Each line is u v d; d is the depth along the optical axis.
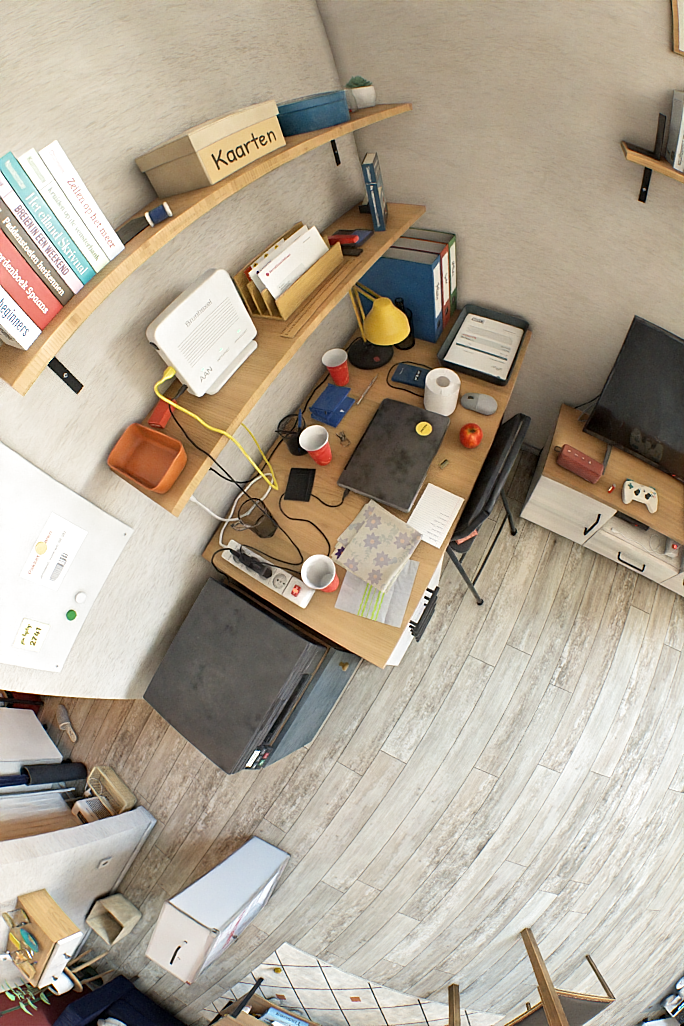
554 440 1.206
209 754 0.804
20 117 0.177
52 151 0.197
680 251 0.534
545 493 1.269
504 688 1.351
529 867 0.959
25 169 0.185
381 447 1.036
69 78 0.183
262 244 0.760
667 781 0.923
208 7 0.212
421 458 0.996
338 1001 0.712
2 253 0.227
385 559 0.919
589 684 1.253
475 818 1.138
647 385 0.798
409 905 0.995
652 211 0.503
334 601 0.918
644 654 1.222
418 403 1.098
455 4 0.245
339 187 0.856
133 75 0.260
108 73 0.225
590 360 1.080
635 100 0.267
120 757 1.530
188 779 1.435
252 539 1.036
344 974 0.821
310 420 1.158
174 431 0.676
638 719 1.112
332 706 1.422
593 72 0.267
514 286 1.023
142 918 1.052
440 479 0.985
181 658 0.927
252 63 0.394
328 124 0.477
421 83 0.520
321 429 1.009
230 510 1.090
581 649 1.324
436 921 0.924
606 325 0.918
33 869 0.608
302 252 0.715
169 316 0.533
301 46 0.424
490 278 1.051
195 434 0.658
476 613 1.507
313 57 0.472
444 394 0.964
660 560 1.133
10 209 0.203
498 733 1.278
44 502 0.558
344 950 0.909
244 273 0.683
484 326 1.166
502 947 0.759
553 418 1.452
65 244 0.290
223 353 0.675
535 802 1.101
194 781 1.427
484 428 1.017
